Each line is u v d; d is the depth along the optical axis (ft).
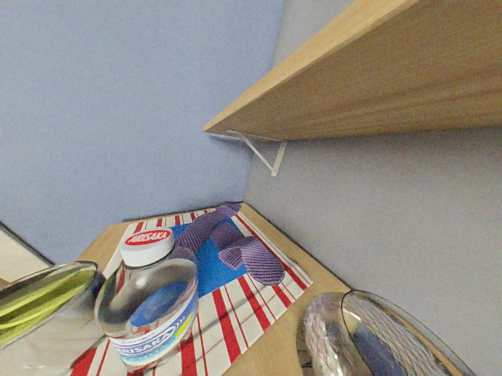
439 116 0.307
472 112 0.272
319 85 0.222
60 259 1.080
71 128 0.731
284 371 0.393
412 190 0.484
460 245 0.410
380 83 0.202
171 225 1.072
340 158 0.689
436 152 0.431
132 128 0.858
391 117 0.339
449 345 0.447
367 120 0.379
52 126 0.695
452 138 0.403
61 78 0.631
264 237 1.019
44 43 0.565
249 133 0.794
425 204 0.461
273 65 1.059
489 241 0.370
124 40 0.660
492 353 0.382
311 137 0.759
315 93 0.250
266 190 1.329
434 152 0.434
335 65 0.172
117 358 0.389
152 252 0.270
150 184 1.109
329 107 0.310
